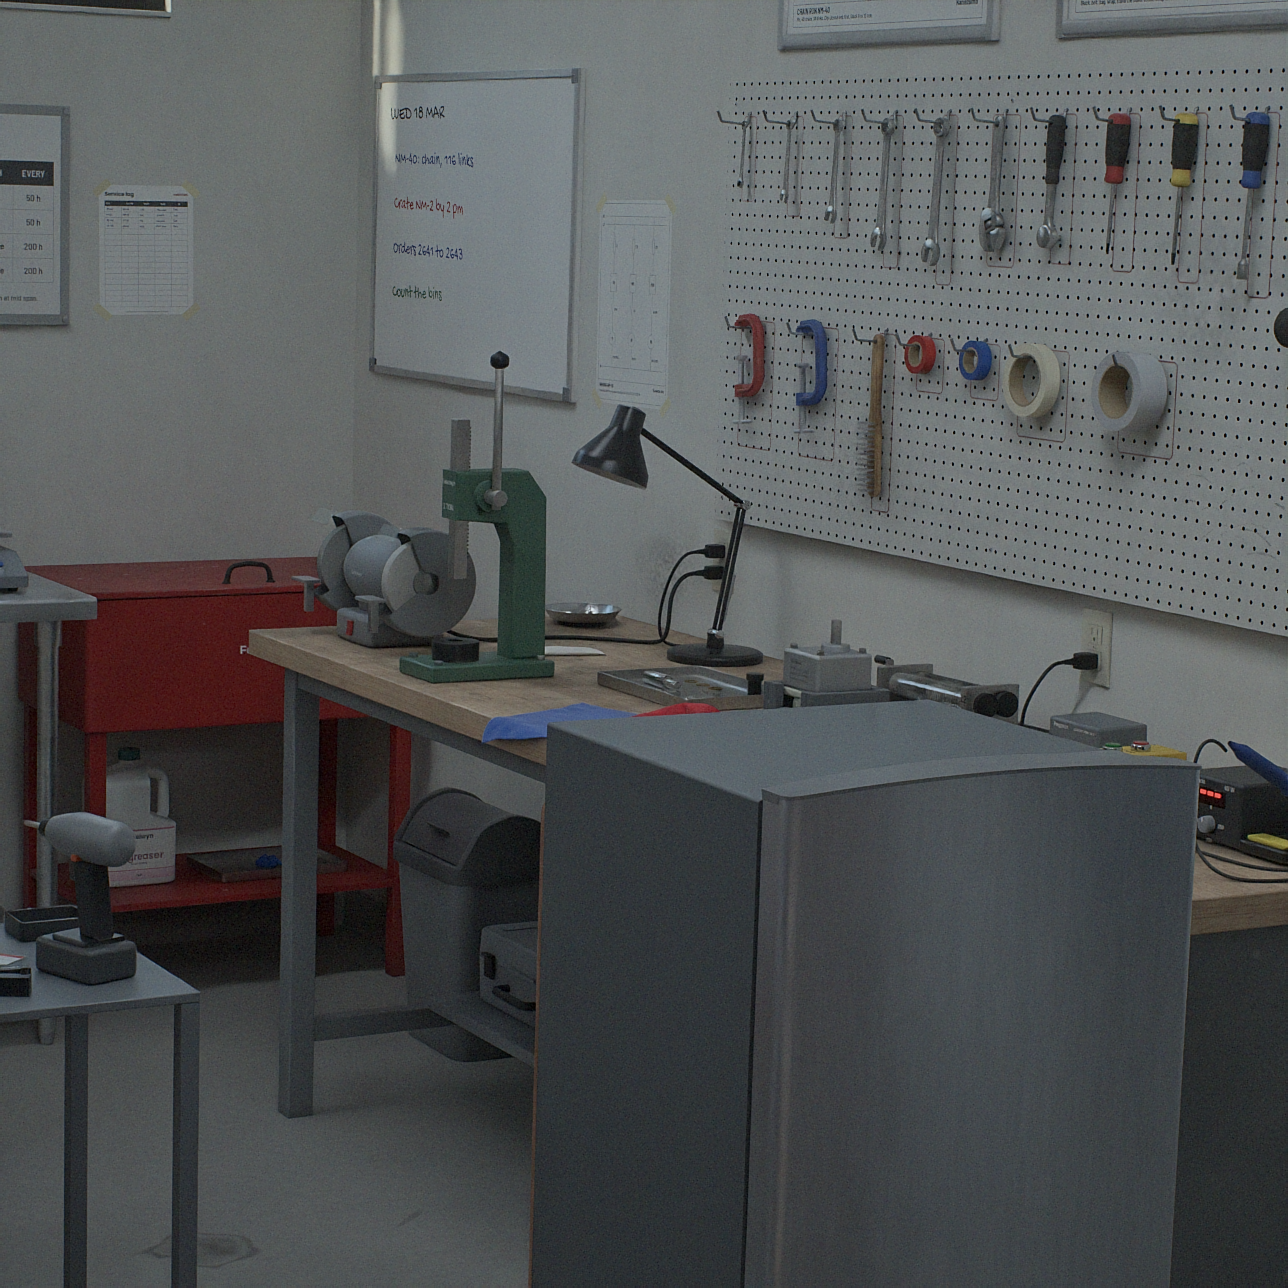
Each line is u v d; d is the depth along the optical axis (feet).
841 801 9.691
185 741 22.847
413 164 21.962
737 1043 9.964
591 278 19.842
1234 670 14.559
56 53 21.632
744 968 9.904
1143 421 14.735
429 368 21.883
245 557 22.873
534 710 15.992
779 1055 9.767
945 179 16.269
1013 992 10.059
